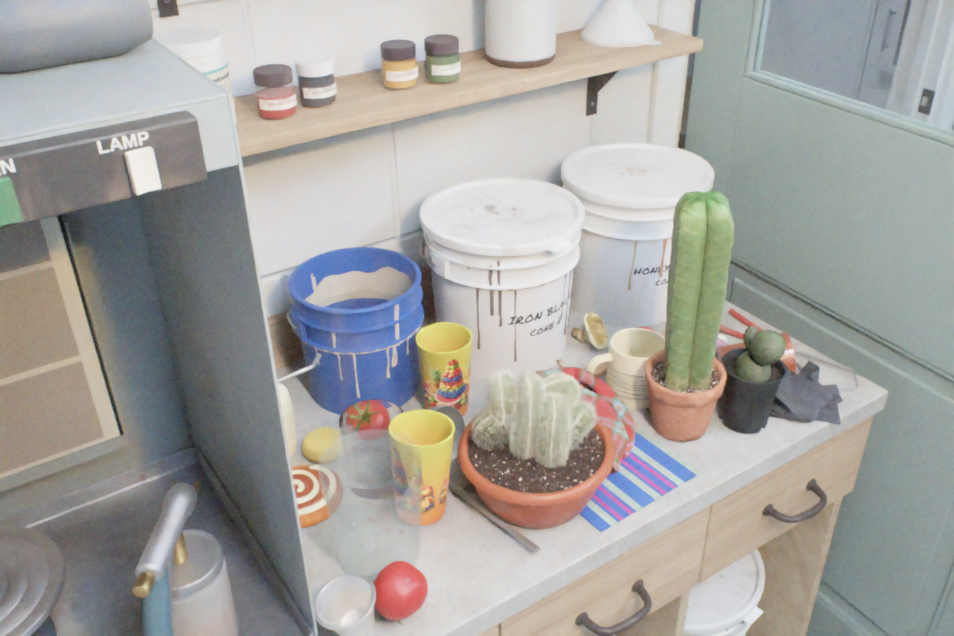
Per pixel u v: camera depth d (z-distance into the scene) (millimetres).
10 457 1098
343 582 1004
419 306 1356
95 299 1096
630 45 1396
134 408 1191
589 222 1456
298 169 1325
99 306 1103
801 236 1573
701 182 1456
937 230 1346
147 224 1060
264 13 1197
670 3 1564
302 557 906
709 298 1140
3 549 976
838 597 1770
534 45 1290
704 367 1205
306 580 922
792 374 1340
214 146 666
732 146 1651
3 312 1017
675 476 1207
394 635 998
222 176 730
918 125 1334
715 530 1261
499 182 1463
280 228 1351
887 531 1605
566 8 1467
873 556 1651
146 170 618
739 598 1568
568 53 1373
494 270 1291
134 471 1195
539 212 1369
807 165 1517
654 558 1199
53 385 1088
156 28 1129
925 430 1473
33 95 657
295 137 1110
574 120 1582
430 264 1364
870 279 1474
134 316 1134
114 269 1093
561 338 1425
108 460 1204
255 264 729
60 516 1158
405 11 1310
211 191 773
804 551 1593
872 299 1482
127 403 1182
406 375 1332
